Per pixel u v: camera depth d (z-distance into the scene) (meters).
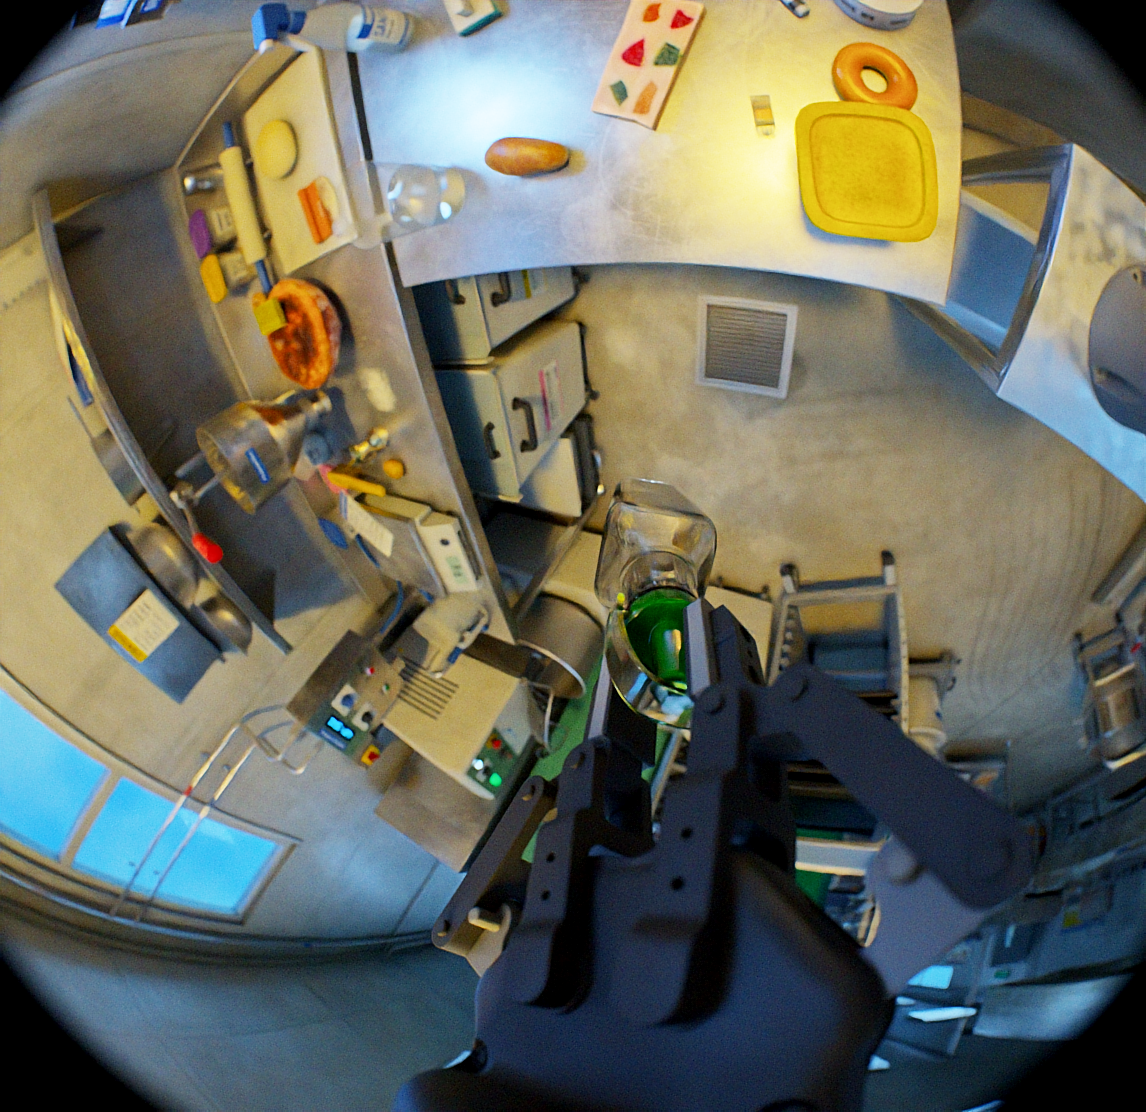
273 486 0.714
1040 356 0.273
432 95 0.348
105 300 0.467
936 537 1.275
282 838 1.213
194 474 0.855
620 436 1.713
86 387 0.433
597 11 0.219
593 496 1.842
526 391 1.139
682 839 0.054
